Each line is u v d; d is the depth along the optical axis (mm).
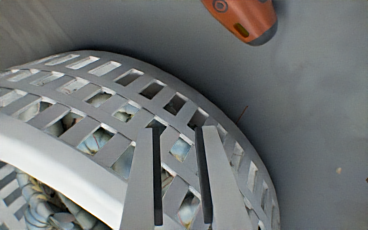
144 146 158
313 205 356
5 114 242
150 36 333
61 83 300
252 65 312
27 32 380
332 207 350
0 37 396
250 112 333
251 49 306
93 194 227
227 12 266
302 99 310
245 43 277
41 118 268
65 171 228
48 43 377
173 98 349
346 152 319
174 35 324
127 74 355
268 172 357
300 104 313
